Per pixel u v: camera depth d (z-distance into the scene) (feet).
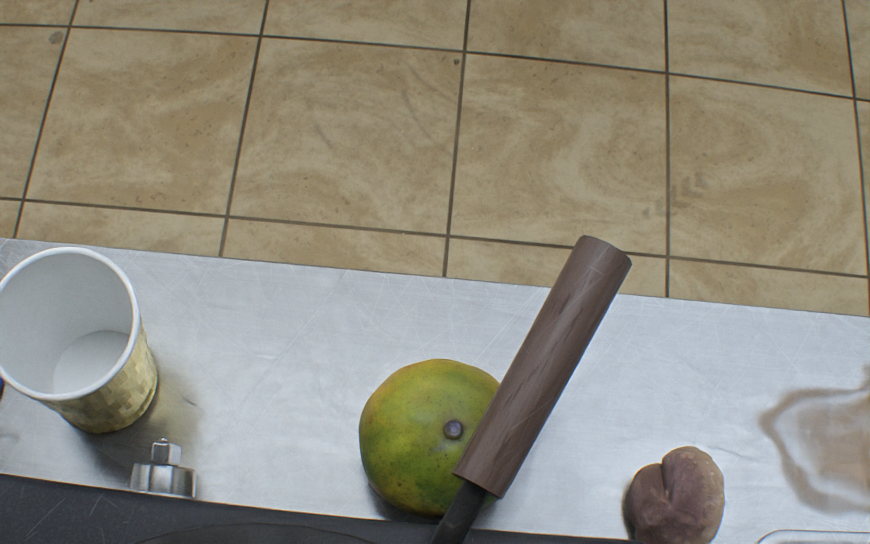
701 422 2.055
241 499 1.983
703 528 1.853
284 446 2.020
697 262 5.399
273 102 5.649
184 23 5.813
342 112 5.637
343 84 5.696
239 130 5.588
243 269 2.140
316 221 5.421
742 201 5.524
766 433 2.050
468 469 1.595
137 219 5.402
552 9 5.898
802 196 5.546
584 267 1.654
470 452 1.610
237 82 5.687
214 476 1.996
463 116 5.647
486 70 5.748
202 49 5.756
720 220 5.483
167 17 5.826
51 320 1.960
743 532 1.982
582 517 1.988
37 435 2.011
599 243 1.661
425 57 5.766
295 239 5.385
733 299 5.335
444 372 1.882
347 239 5.392
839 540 1.880
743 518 1.991
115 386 1.790
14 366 1.838
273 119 5.614
